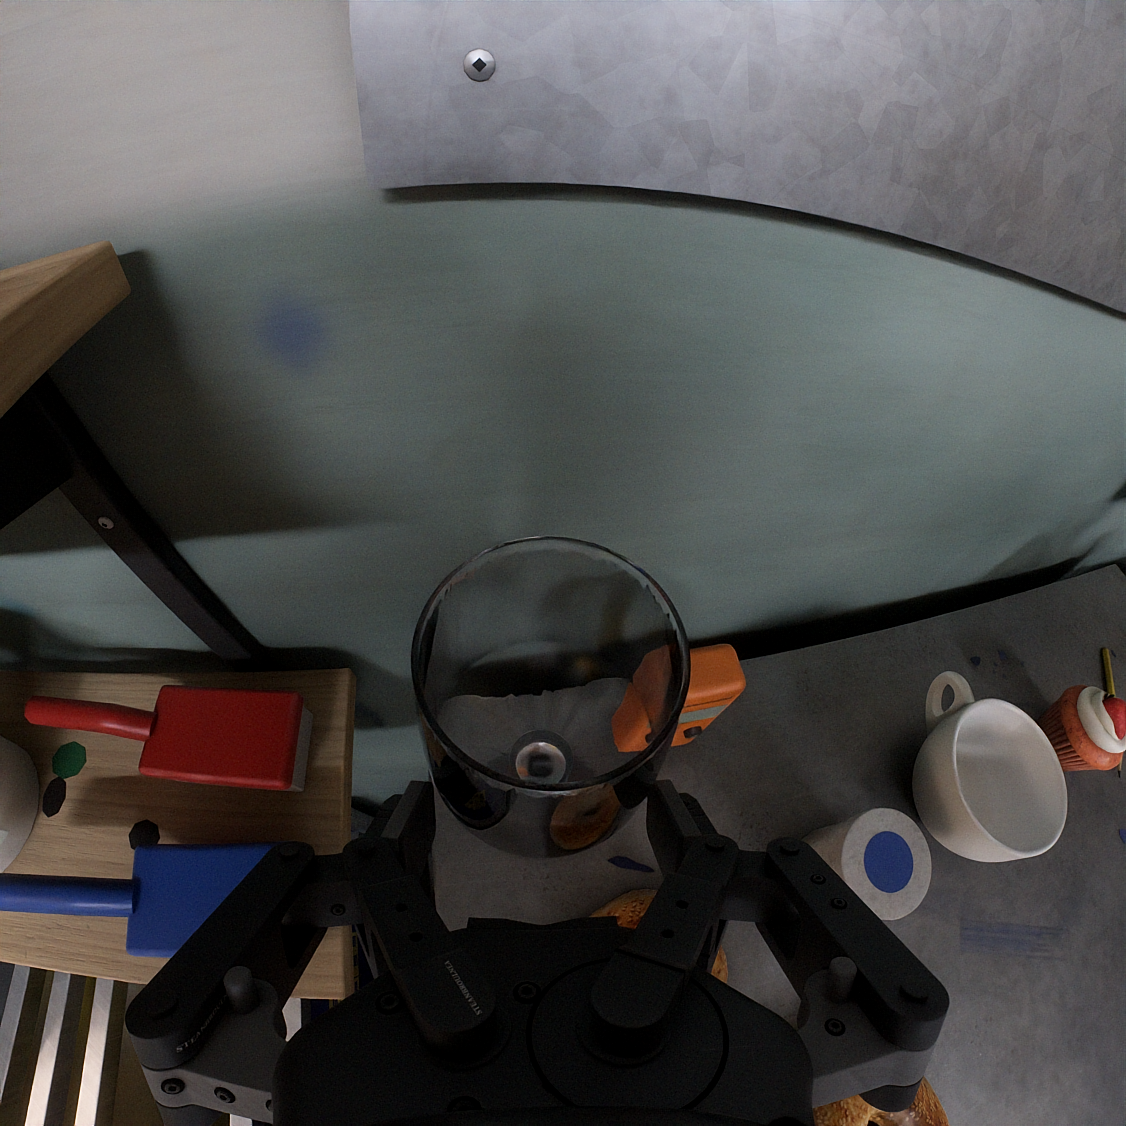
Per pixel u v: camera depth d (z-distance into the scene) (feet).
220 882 0.587
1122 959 0.584
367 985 0.198
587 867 0.826
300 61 0.278
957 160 0.355
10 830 0.581
